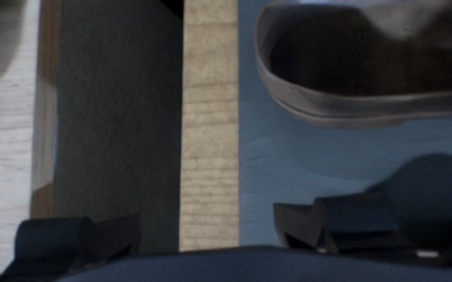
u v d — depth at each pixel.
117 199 0.593
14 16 0.456
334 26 0.322
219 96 0.377
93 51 0.553
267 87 0.309
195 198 0.376
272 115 0.358
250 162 0.361
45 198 0.452
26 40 0.449
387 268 0.126
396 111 0.306
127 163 0.615
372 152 0.335
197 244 0.373
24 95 0.444
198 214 0.375
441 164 0.321
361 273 0.126
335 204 0.168
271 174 0.355
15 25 0.454
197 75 0.384
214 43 0.382
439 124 0.323
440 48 0.306
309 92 0.280
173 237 0.726
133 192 0.626
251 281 0.127
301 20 0.324
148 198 0.661
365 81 0.315
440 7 0.306
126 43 0.617
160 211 0.691
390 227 0.164
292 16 0.315
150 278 0.128
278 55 0.333
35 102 0.442
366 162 0.336
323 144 0.346
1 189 0.444
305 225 0.190
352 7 0.315
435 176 0.322
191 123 0.382
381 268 0.126
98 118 0.560
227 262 0.127
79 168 0.527
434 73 0.305
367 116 0.313
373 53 0.316
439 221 0.319
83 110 0.535
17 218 0.436
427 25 0.308
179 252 0.128
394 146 0.331
